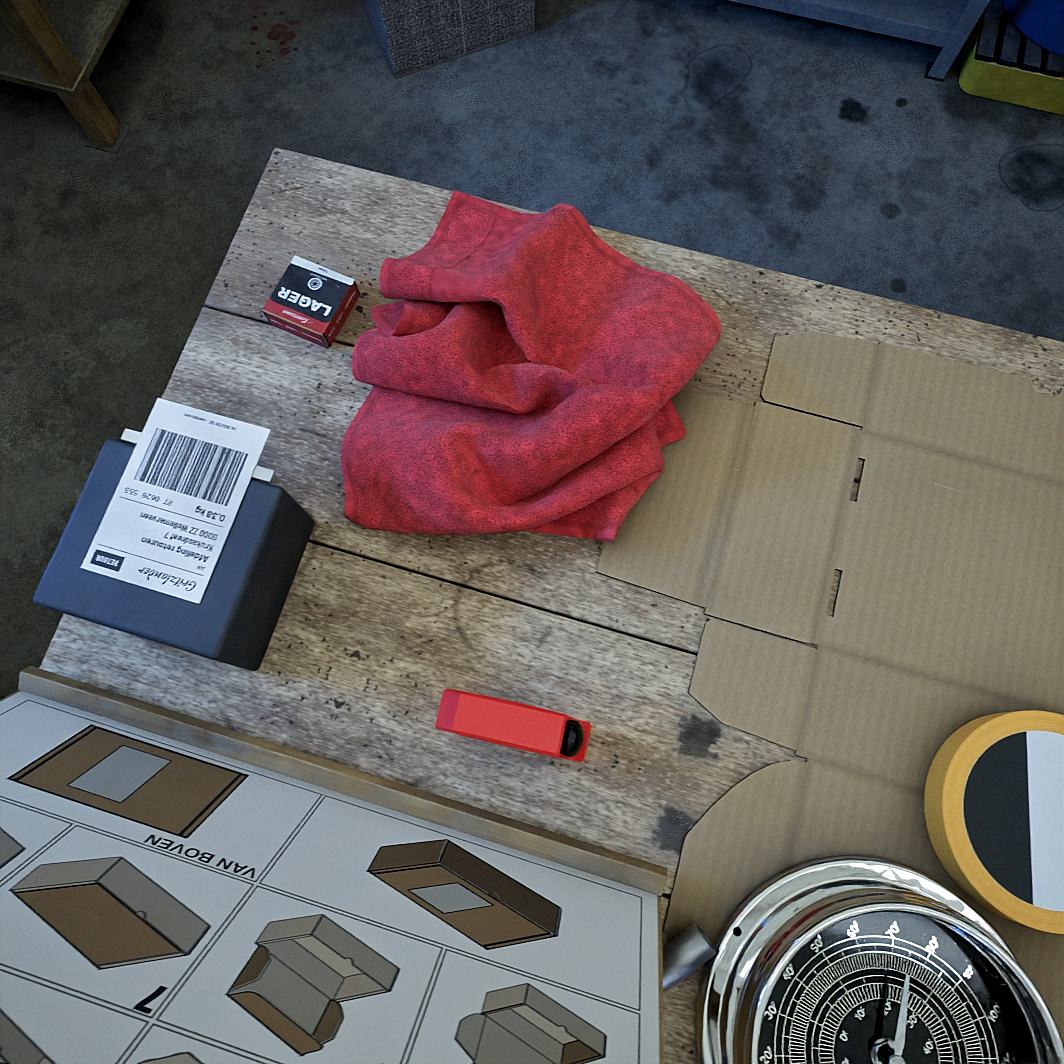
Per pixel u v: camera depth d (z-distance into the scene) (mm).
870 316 598
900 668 527
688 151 1684
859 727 518
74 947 346
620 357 553
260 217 629
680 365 530
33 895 367
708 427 574
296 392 589
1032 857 473
